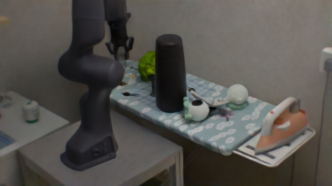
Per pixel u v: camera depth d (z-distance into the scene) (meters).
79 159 1.871
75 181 1.813
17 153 2.032
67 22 2.585
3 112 2.261
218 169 2.589
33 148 2.005
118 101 2.194
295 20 1.962
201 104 1.984
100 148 1.903
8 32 2.357
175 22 2.412
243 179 2.489
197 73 2.437
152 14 2.501
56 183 1.848
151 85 2.306
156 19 2.495
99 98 1.819
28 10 2.399
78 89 2.773
